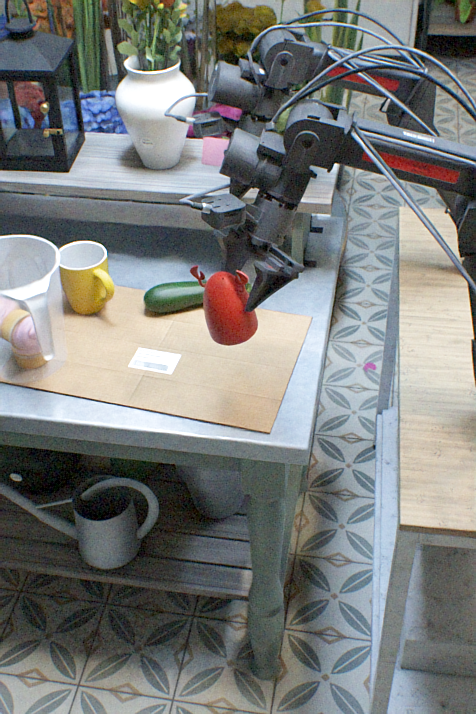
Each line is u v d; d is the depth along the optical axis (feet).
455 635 5.339
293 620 6.386
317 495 7.273
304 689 5.980
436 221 6.041
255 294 3.911
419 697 5.396
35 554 6.193
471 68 13.771
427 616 5.443
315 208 5.098
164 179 5.314
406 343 5.060
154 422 4.488
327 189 5.180
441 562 5.745
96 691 6.003
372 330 8.896
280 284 3.927
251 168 3.746
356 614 6.412
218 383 4.678
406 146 3.511
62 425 4.529
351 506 7.176
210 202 3.755
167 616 6.435
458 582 5.625
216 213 3.676
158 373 4.750
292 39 4.454
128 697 5.964
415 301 5.360
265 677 6.027
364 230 10.308
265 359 4.818
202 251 5.663
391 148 3.605
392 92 4.648
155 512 5.944
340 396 8.170
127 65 5.073
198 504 6.327
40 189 5.345
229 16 8.141
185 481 6.105
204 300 3.990
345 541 6.911
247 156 3.730
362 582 6.620
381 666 4.852
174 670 6.108
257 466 4.658
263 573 5.295
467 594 5.556
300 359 4.835
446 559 5.762
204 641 6.273
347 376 8.378
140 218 5.984
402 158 3.630
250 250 3.936
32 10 8.263
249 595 5.552
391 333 6.805
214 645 6.247
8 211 6.093
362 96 13.086
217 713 5.864
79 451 4.957
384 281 9.530
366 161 3.661
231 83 4.512
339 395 8.181
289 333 4.984
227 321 3.969
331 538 6.936
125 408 4.571
